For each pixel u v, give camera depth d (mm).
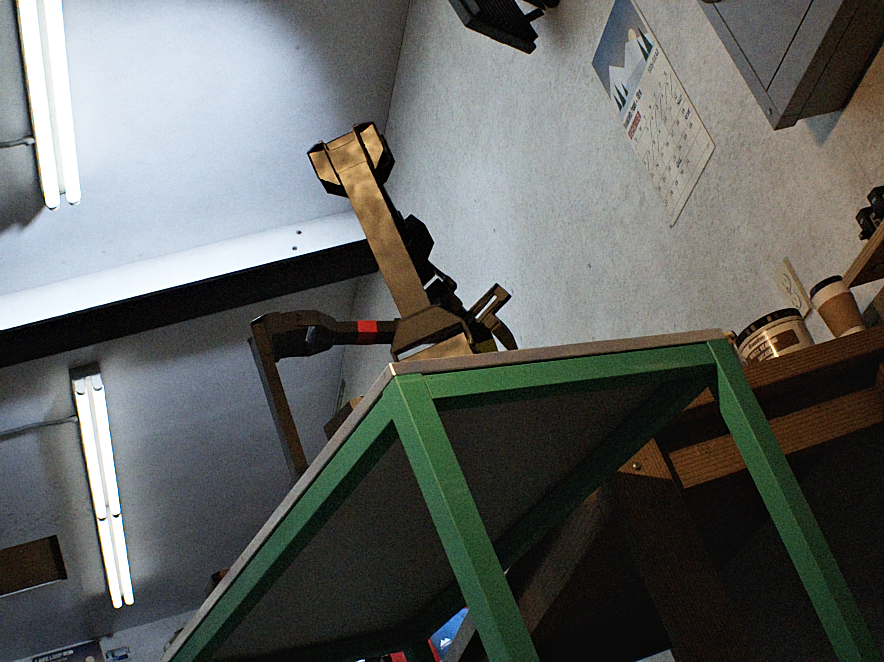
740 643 1901
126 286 4651
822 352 2111
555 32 3189
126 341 5126
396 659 4256
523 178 3589
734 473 2076
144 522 6625
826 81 2145
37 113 3710
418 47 4074
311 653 2256
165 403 5657
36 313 4558
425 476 1449
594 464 1921
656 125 2852
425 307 1841
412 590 2187
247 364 5625
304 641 2223
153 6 3674
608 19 2926
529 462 1868
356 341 2334
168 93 4010
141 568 7125
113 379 5333
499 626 1367
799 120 2367
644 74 2843
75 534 6460
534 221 3592
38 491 5930
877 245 1985
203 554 7261
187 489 6471
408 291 1845
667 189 2879
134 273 4679
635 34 2833
